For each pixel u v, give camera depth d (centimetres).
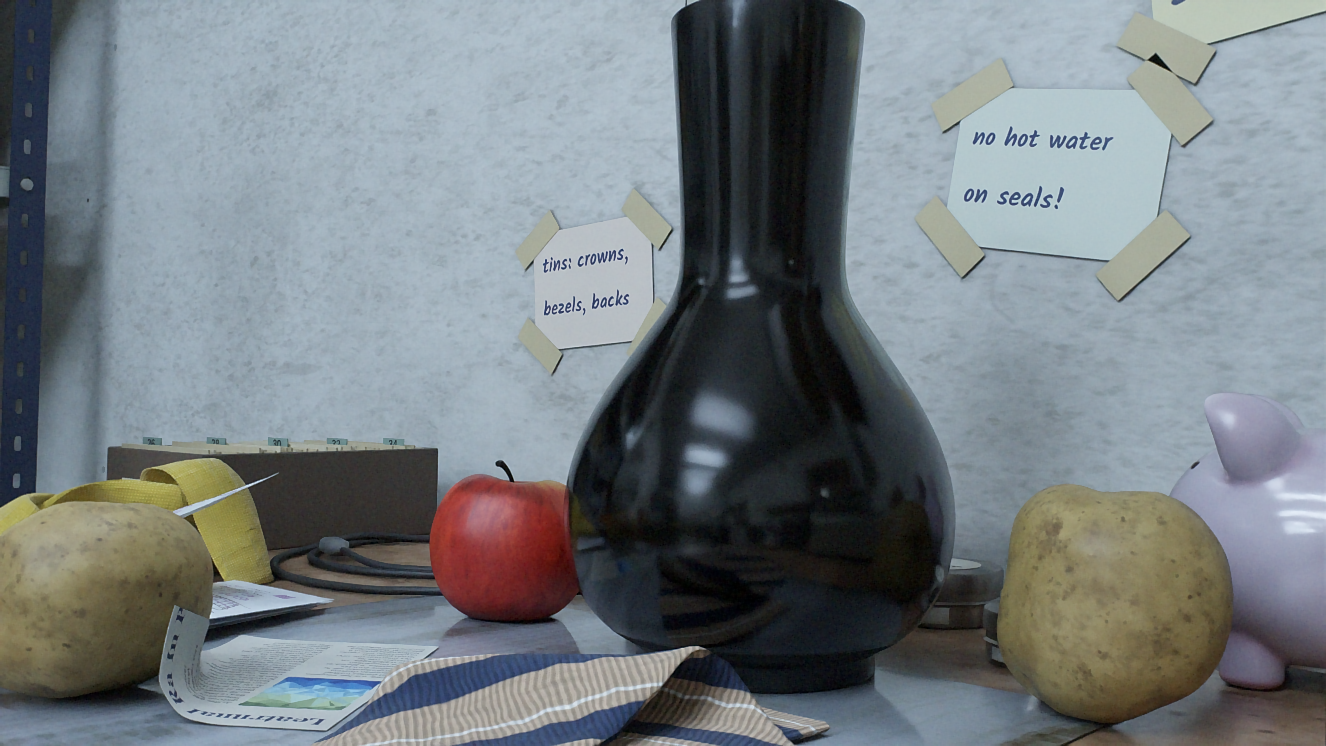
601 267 86.1
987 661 50.3
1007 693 44.4
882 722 40.0
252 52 117.8
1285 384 56.9
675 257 81.8
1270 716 42.4
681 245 47.8
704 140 46.0
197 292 123.4
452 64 97.8
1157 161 60.9
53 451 144.6
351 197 106.4
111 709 39.4
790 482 40.9
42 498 62.9
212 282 121.5
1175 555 38.5
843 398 42.7
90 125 140.6
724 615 41.3
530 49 91.8
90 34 141.3
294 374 111.4
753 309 44.4
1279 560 44.2
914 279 69.9
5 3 158.0
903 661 49.9
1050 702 40.7
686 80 46.7
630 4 85.2
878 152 71.7
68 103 144.7
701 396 42.6
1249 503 45.3
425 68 100.1
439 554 55.2
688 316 45.4
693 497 41.2
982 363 67.0
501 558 53.9
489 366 93.8
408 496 87.9
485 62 95.2
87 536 38.5
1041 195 64.9
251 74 117.8
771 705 41.9
